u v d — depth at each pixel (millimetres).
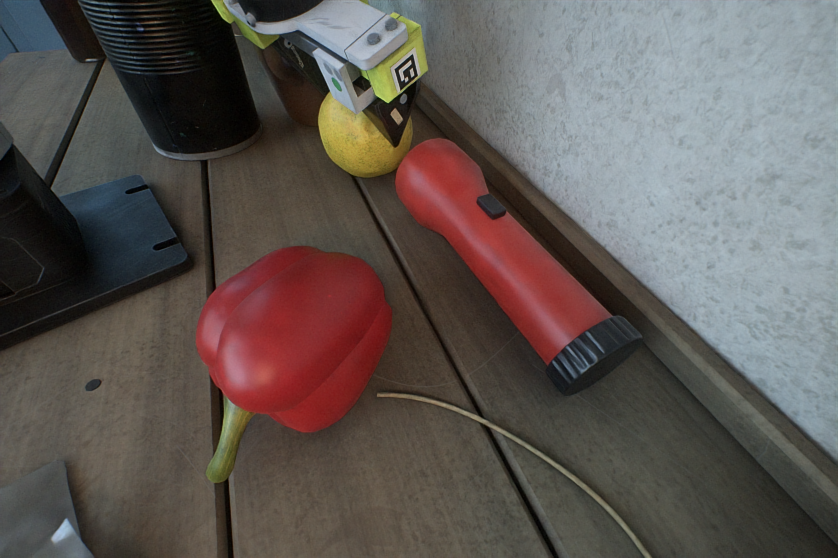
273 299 138
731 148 163
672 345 197
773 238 158
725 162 167
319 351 136
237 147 348
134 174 321
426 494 162
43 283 217
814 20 130
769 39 142
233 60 316
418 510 157
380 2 494
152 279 232
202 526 152
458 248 231
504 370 204
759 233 162
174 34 272
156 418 181
